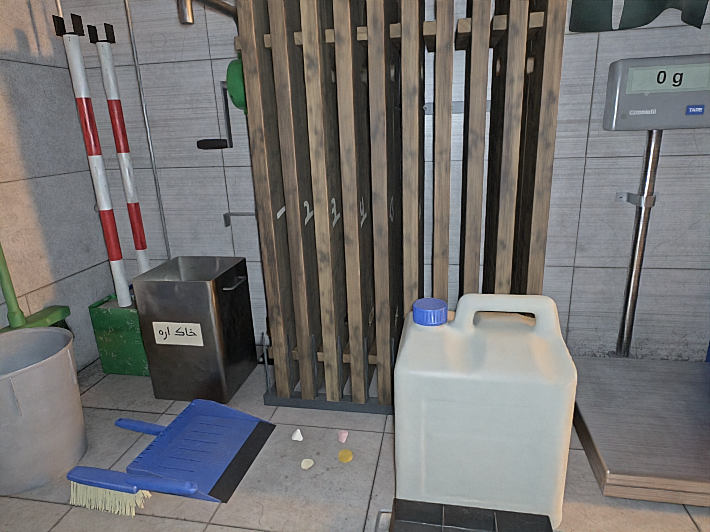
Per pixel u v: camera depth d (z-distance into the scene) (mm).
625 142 1132
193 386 1185
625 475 803
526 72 1007
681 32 1044
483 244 1271
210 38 1240
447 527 800
